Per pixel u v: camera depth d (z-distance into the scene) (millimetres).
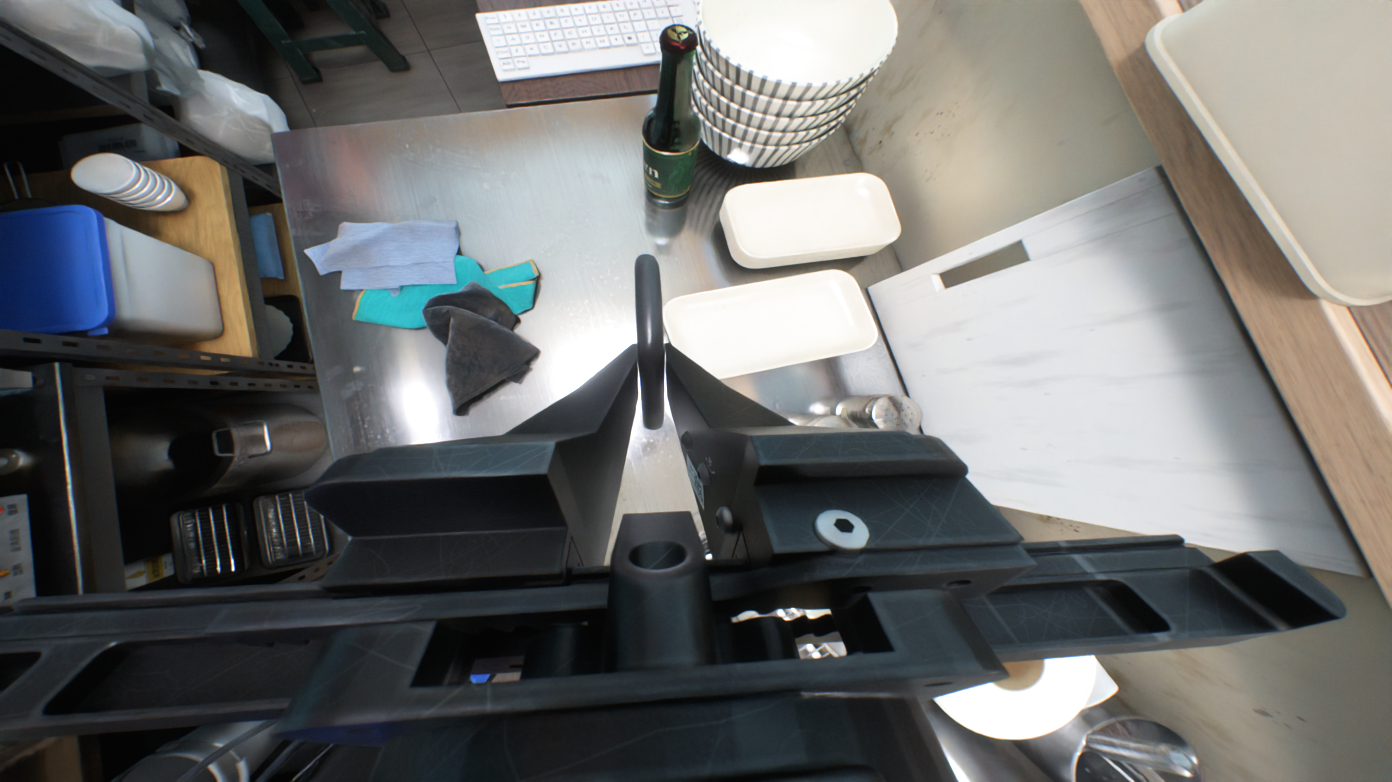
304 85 1365
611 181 533
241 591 56
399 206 506
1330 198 195
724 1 402
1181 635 53
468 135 528
